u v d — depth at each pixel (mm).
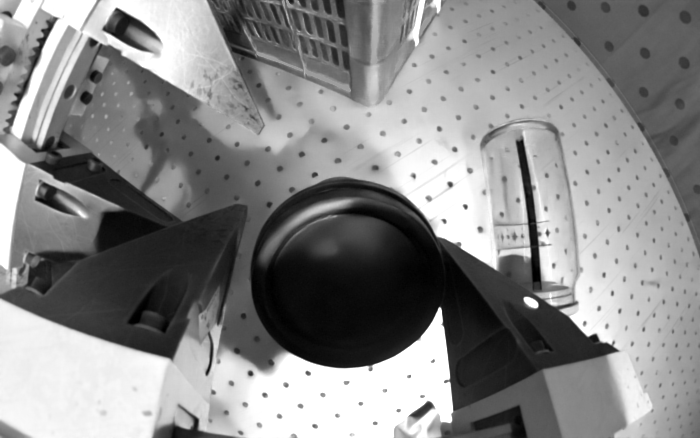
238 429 234
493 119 267
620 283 231
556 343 59
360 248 81
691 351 202
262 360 245
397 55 251
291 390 239
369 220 82
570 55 276
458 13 292
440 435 204
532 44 280
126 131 296
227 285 80
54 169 64
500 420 56
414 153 267
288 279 84
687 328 209
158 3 58
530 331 66
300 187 268
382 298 85
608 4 200
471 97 273
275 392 239
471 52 282
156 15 59
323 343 92
